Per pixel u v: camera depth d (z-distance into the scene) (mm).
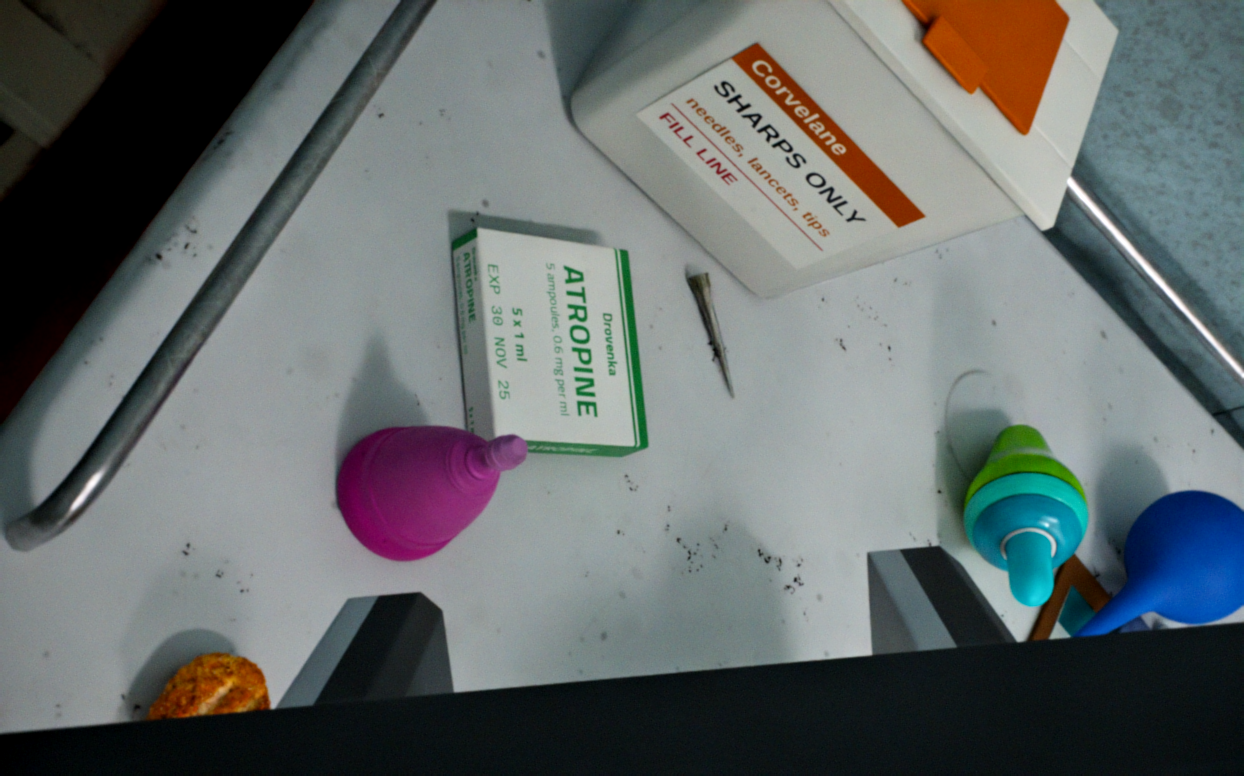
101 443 440
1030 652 97
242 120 539
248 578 502
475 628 550
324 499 525
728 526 633
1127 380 825
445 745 92
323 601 517
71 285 797
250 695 476
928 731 89
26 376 697
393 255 561
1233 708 88
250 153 535
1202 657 94
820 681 95
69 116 666
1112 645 97
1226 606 752
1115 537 790
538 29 625
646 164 622
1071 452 782
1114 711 89
